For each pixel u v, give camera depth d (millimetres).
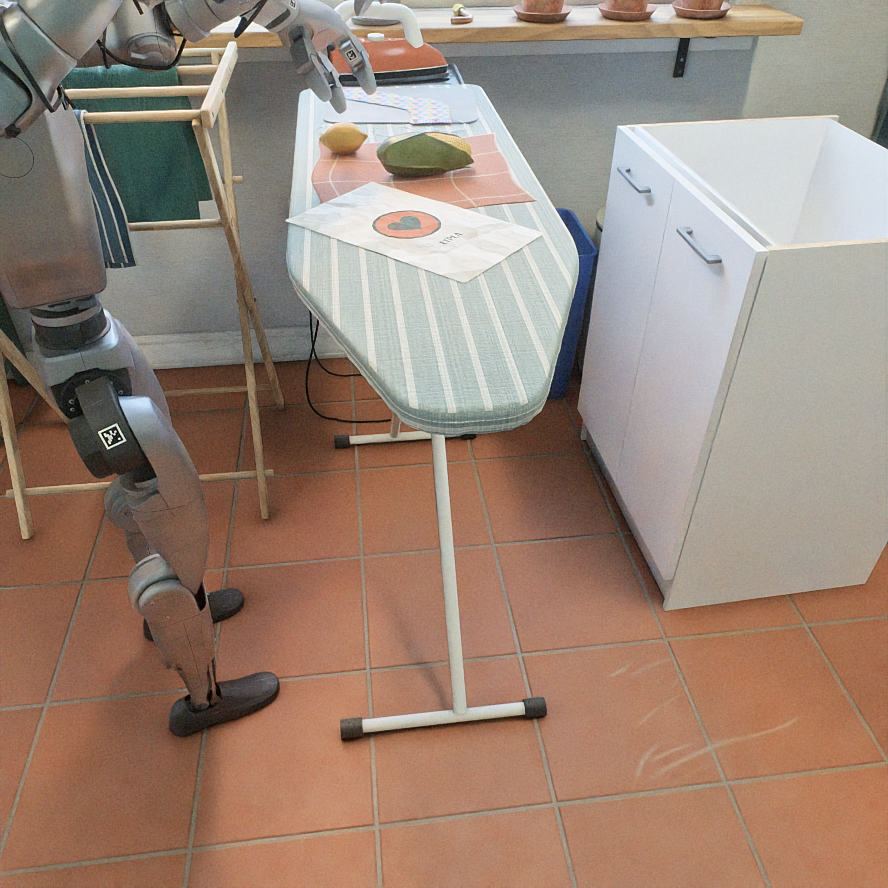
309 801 1305
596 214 2215
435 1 1848
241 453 2028
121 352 1019
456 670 1397
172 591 1173
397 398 714
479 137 1295
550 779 1339
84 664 1516
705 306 1271
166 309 2234
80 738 1393
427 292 868
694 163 1628
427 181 1136
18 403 2195
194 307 2241
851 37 1992
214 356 2336
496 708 1411
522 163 1200
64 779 1333
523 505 1875
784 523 1506
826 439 1375
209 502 1879
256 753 1372
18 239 847
